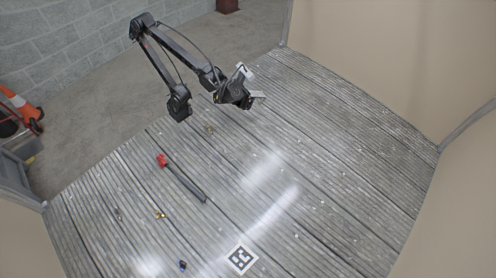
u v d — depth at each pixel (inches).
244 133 47.13
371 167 43.20
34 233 29.32
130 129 86.73
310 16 54.41
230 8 142.51
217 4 142.69
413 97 46.20
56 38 84.31
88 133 85.08
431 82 40.85
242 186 40.58
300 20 57.34
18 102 79.85
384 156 44.75
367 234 35.49
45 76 89.65
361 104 53.22
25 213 30.50
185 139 45.91
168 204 38.14
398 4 37.07
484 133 31.43
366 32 46.26
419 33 37.32
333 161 43.87
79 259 31.06
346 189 40.48
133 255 32.64
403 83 46.40
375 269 31.87
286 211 38.11
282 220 37.20
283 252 34.15
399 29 40.00
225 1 136.05
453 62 35.46
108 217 35.92
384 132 48.48
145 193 39.04
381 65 48.32
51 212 35.16
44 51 83.41
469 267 18.60
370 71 51.52
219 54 115.24
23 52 77.84
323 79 57.78
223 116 49.54
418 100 45.54
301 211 38.12
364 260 32.90
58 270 28.55
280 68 59.53
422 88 43.25
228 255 33.73
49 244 30.98
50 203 36.14
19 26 72.91
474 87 35.04
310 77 57.95
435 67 38.52
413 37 38.71
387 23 41.22
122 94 97.99
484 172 25.48
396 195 39.60
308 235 35.73
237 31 129.39
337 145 46.06
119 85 101.55
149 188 39.63
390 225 36.20
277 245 34.80
